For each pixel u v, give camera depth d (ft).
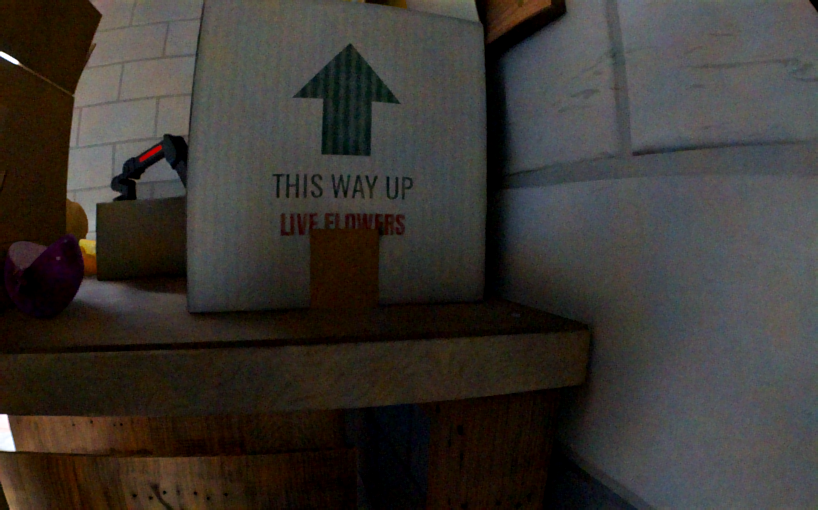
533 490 1.023
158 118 5.813
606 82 0.804
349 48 0.975
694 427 0.662
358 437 3.524
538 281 1.152
